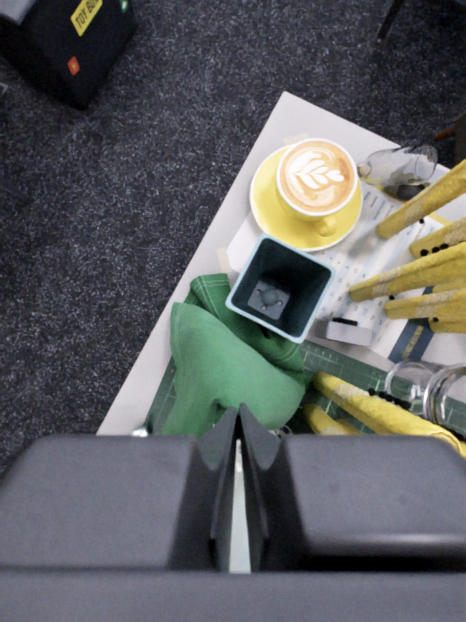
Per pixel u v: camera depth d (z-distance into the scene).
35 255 1.126
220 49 1.196
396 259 0.360
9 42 0.950
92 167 1.156
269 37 1.198
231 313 0.327
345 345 0.351
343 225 0.347
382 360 0.349
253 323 0.311
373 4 1.206
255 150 0.375
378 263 0.360
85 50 1.043
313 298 0.289
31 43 0.886
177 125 1.168
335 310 0.355
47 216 1.140
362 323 0.353
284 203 0.307
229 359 0.166
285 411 0.228
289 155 0.308
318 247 0.342
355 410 0.223
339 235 0.344
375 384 0.344
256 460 0.065
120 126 1.170
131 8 1.129
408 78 1.175
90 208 1.141
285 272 0.332
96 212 1.139
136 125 1.170
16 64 1.079
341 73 1.180
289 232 0.351
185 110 1.173
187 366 0.217
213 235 0.365
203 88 1.181
